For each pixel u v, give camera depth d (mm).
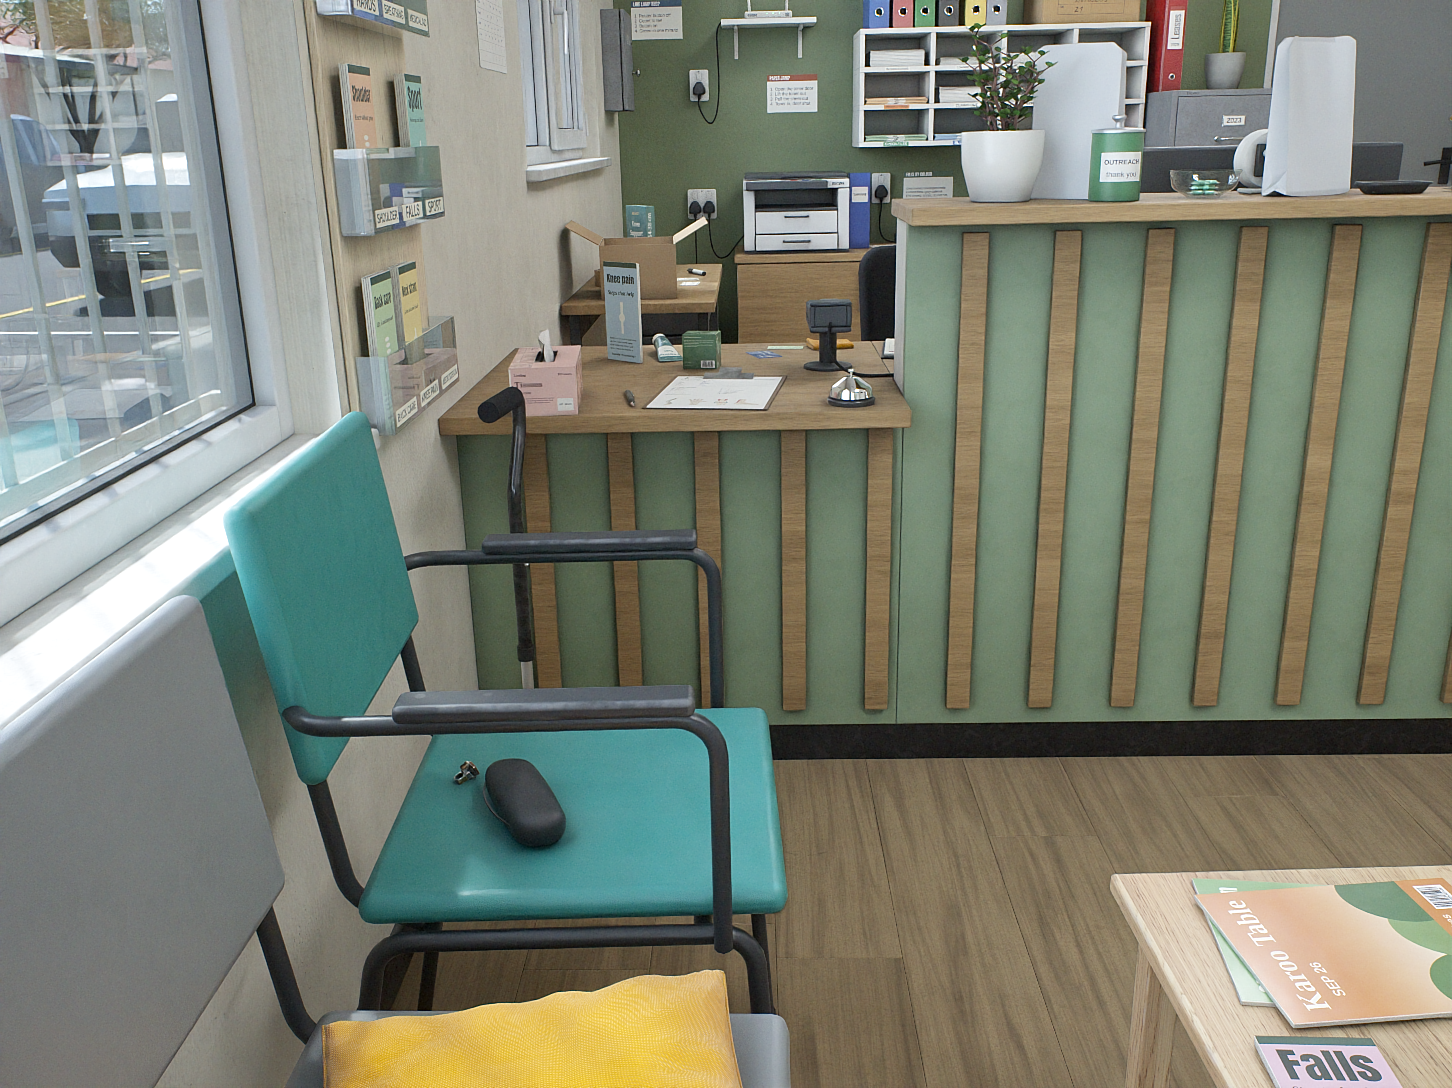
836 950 1930
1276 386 2261
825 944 1945
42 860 771
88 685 848
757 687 2467
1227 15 4851
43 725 793
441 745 1526
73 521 1139
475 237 2516
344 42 1673
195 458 1383
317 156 1601
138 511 1253
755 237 5335
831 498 2345
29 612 1058
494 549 1558
